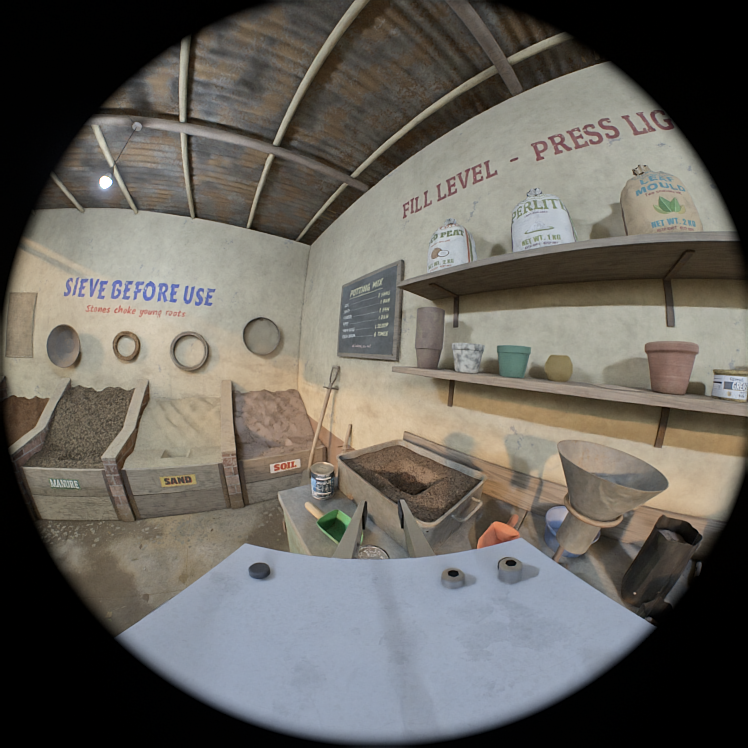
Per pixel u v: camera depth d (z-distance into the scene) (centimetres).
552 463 55.6
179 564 64.5
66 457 54.0
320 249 219.2
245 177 122.6
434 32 28.0
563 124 38.6
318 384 204.1
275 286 227.1
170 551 69.5
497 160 65.6
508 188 64.7
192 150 78.6
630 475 20.3
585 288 48.7
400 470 78.0
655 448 30.2
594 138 32.1
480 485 57.5
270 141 93.2
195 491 111.7
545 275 52.3
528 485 58.8
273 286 225.5
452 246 67.4
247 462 140.3
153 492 90.1
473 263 57.7
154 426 125.2
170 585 49.5
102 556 37.8
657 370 25.8
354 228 161.4
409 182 110.6
